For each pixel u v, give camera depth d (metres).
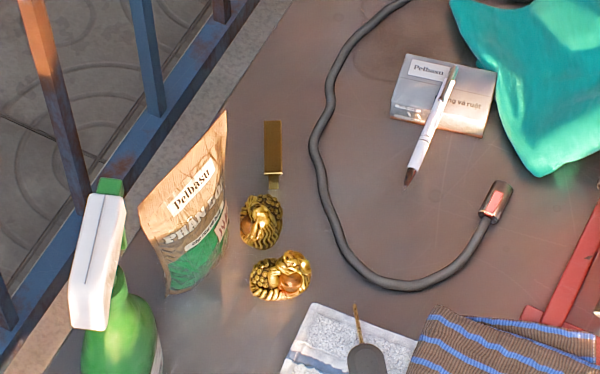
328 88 1.246
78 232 1.345
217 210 1.101
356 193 1.199
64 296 1.415
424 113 1.219
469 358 1.099
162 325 1.133
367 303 1.144
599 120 1.163
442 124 1.226
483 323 1.124
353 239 1.176
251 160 1.217
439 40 1.285
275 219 1.172
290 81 1.261
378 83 1.260
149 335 1.032
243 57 1.573
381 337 1.123
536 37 1.266
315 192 1.200
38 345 1.387
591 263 1.148
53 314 1.405
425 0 1.310
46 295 1.319
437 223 1.184
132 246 1.172
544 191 1.201
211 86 1.552
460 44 1.283
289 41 1.285
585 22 1.214
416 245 1.173
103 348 0.993
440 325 1.106
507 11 1.294
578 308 1.142
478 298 1.147
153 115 1.416
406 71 1.235
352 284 1.153
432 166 1.214
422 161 1.216
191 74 1.443
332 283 1.154
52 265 1.326
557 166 1.194
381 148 1.223
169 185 1.034
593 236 1.159
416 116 1.226
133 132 1.406
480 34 1.262
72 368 1.114
